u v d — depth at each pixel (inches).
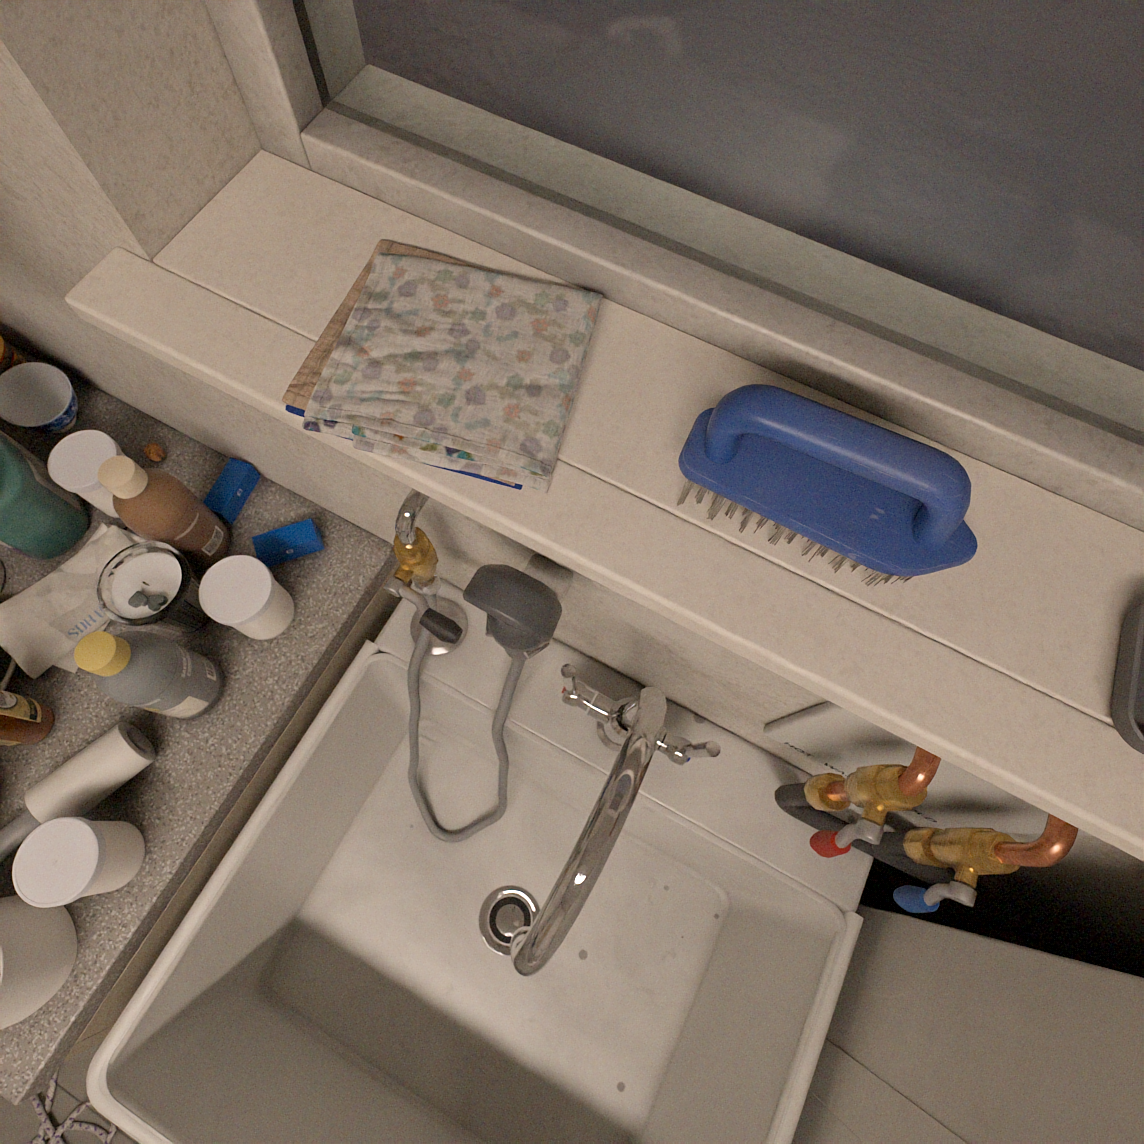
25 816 24.69
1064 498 15.43
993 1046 18.55
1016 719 13.57
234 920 29.10
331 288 17.29
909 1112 20.21
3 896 25.02
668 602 14.38
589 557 14.70
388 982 35.75
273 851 29.64
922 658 14.00
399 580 21.56
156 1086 25.49
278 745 28.93
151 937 26.31
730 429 12.83
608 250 16.51
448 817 38.77
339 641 29.70
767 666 14.47
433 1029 35.02
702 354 16.73
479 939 36.55
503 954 36.26
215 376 16.35
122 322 16.80
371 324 16.42
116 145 15.43
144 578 26.20
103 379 31.24
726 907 37.21
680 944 36.62
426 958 36.18
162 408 30.36
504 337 16.19
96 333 25.57
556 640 30.21
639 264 16.37
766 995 29.03
